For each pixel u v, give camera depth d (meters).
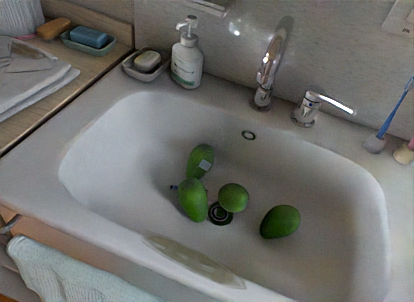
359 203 0.678
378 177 0.649
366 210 0.651
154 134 0.801
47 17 0.884
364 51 0.658
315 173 0.733
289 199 0.766
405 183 0.648
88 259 0.581
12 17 0.742
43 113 0.624
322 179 0.732
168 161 0.792
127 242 0.464
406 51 0.632
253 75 0.779
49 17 0.882
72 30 0.786
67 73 0.699
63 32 0.844
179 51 0.713
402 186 0.640
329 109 0.769
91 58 0.784
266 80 0.512
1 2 0.713
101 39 0.789
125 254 0.458
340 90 0.729
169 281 0.518
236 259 0.641
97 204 0.657
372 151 0.694
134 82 0.744
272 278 0.624
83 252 0.567
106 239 0.463
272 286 0.612
